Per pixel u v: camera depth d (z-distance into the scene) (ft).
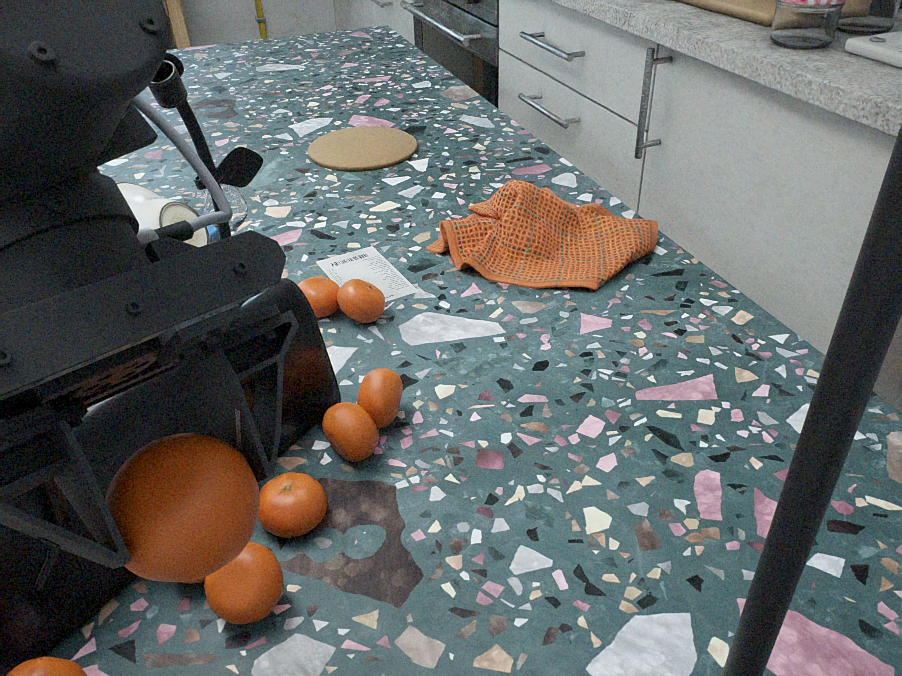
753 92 3.169
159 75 1.408
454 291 2.801
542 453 2.081
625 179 4.267
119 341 0.714
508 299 2.745
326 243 3.147
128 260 0.808
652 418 2.188
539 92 5.020
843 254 2.917
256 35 9.994
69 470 0.769
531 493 1.960
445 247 3.018
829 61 2.888
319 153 3.897
